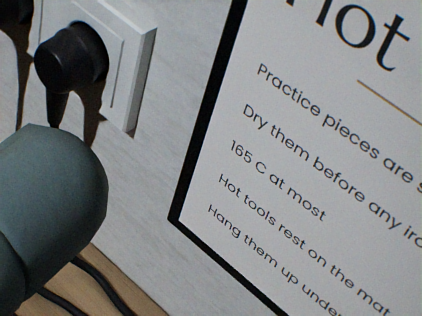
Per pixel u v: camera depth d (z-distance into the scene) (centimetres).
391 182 37.4
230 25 40.0
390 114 35.6
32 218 8.2
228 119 43.4
